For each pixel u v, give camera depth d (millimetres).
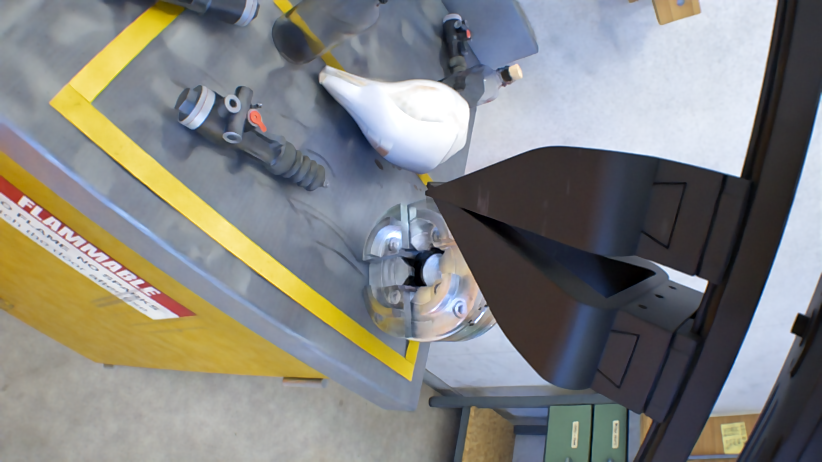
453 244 291
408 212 324
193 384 1071
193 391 1066
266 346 376
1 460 667
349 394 1538
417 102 333
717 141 655
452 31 514
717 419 1624
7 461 676
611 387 86
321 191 310
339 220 321
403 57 438
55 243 308
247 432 1173
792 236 773
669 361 78
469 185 120
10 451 685
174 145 220
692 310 89
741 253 67
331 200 317
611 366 86
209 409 1093
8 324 735
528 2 559
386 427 1666
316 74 324
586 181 80
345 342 304
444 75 510
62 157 170
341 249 317
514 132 752
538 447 2030
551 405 1616
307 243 291
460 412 2130
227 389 1151
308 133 308
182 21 231
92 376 863
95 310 443
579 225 82
